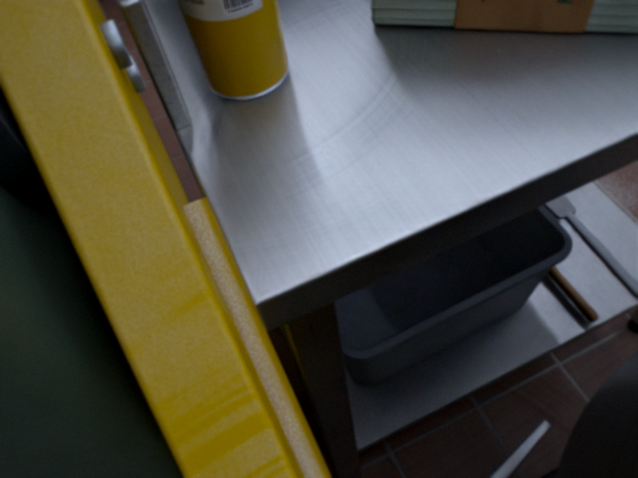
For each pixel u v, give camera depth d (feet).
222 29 1.105
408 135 1.154
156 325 0.633
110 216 0.621
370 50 1.338
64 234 0.845
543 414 3.440
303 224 1.042
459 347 2.992
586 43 1.278
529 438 2.698
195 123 1.242
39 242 0.714
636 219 4.238
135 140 0.626
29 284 0.618
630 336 3.685
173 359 0.637
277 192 1.096
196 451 0.644
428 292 3.200
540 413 3.446
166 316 0.635
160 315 0.634
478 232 1.124
